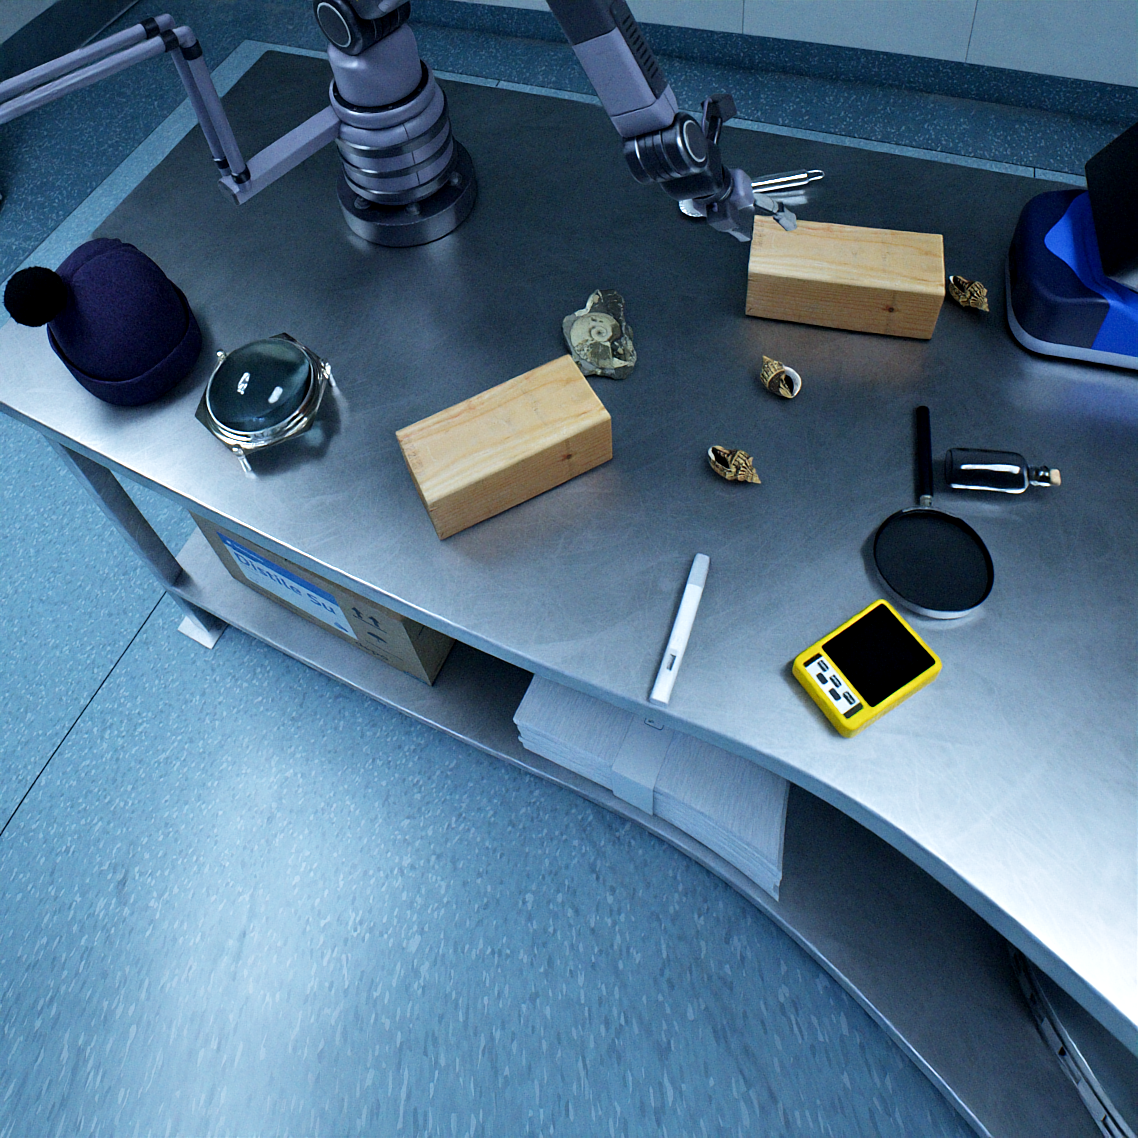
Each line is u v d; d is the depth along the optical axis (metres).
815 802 1.202
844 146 1.267
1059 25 2.241
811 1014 1.247
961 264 1.073
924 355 0.993
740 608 0.833
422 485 0.913
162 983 1.371
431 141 1.226
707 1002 1.257
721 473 0.929
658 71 0.836
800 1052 1.234
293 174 1.463
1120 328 0.884
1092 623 0.761
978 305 1.003
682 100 2.749
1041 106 2.392
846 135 2.498
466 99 1.522
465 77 3.059
